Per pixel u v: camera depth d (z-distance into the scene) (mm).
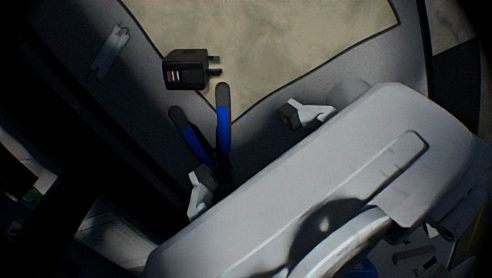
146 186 690
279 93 382
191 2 297
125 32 319
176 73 303
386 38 326
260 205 124
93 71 352
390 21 308
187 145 446
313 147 132
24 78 447
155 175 451
